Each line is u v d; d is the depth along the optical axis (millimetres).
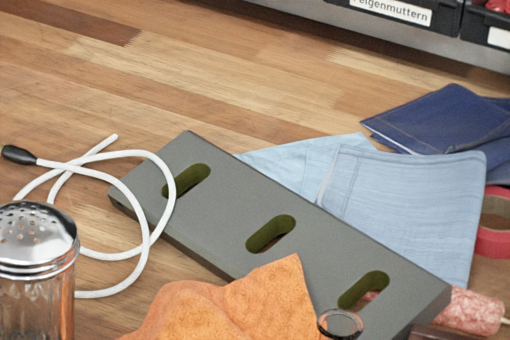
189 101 1420
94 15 1549
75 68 1457
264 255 1173
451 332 1091
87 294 1164
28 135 1353
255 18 1566
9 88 1419
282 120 1403
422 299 1115
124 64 1470
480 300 1148
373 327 1101
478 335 1159
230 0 1596
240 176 1245
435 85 1476
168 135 1369
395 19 1313
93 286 1180
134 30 1528
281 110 1417
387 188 1287
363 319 1109
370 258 1154
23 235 994
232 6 1585
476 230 1229
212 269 1191
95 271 1196
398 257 1150
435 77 1489
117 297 1170
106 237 1234
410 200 1272
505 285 1214
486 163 1336
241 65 1483
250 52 1506
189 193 1238
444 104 1431
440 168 1297
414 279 1131
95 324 1142
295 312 1108
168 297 1115
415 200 1271
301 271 1127
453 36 1295
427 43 1530
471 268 1231
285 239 1182
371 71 1490
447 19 1290
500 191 1294
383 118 1411
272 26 1554
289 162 1334
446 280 1194
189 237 1199
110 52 1487
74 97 1413
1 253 988
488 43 1283
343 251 1164
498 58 1504
